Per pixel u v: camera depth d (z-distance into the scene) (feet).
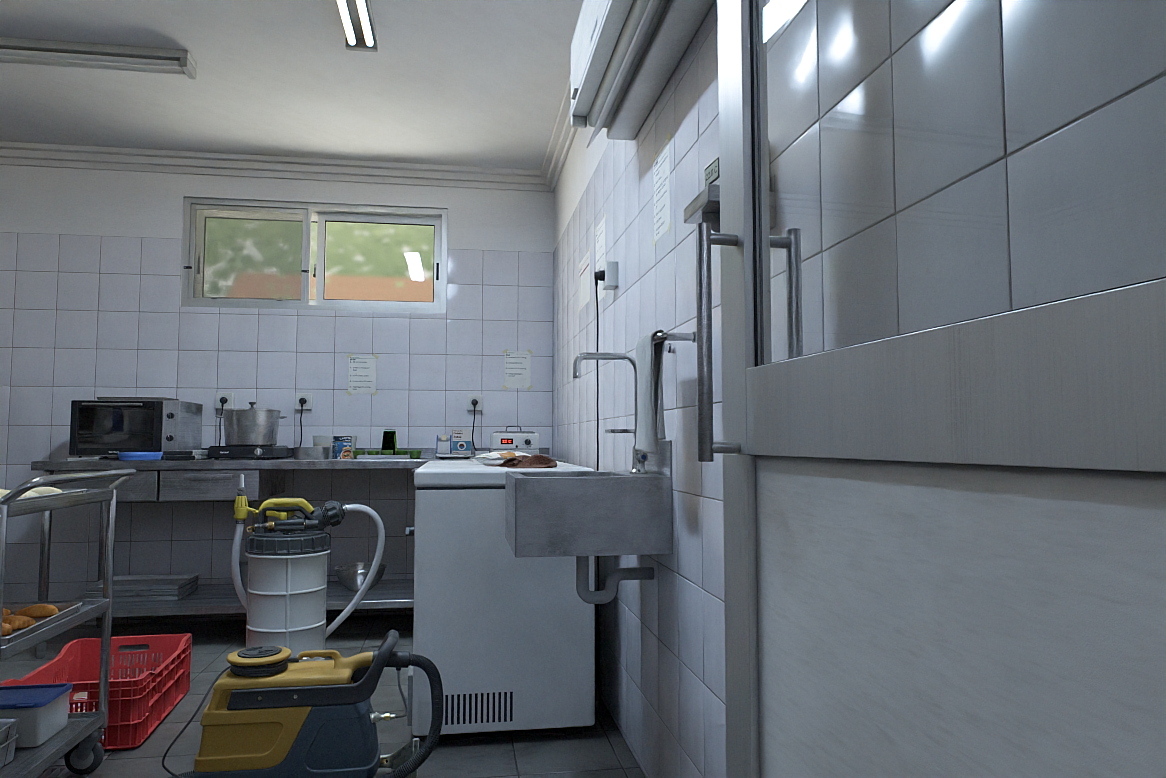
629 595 8.054
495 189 14.939
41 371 13.492
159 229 13.953
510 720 8.104
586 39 6.987
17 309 13.498
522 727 8.120
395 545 14.217
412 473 9.590
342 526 14.096
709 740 5.474
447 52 10.326
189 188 14.077
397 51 10.300
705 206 4.815
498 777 7.300
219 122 12.599
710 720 5.457
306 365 14.180
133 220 13.895
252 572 8.866
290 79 11.098
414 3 9.168
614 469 8.894
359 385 14.297
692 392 5.958
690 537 5.970
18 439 13.368
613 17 6.067
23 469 13.350
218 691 6.525
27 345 13.485
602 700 9.477
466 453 14.040
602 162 9.855
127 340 13.739
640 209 7.745
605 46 6.514
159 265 13.901
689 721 5.945
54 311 13.586
